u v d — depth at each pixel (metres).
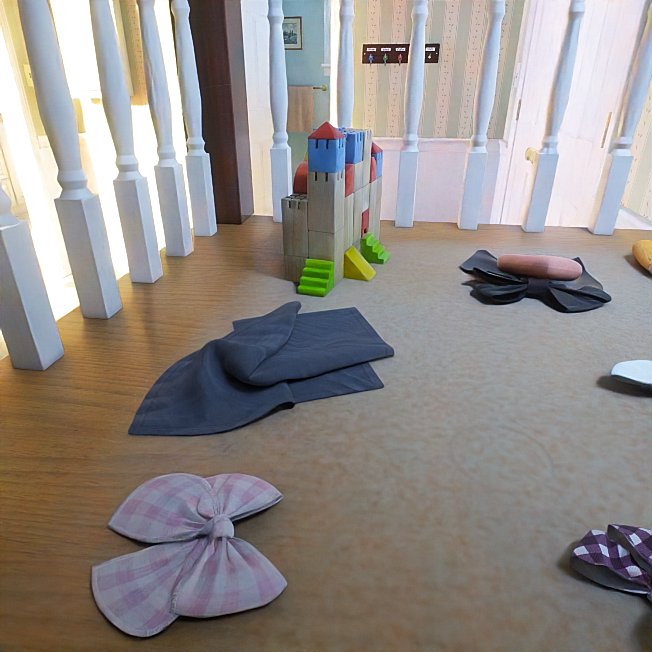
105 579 0.249
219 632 0.227
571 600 0.241
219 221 0.881
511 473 0.320
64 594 0.244
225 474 0.308
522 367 0.440
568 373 0.430
